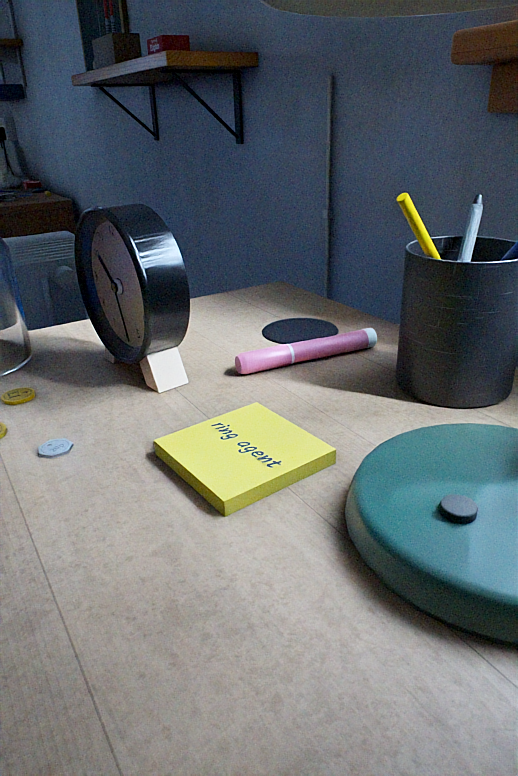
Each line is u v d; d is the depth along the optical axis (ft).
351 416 1.229
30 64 6.118
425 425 1.183
